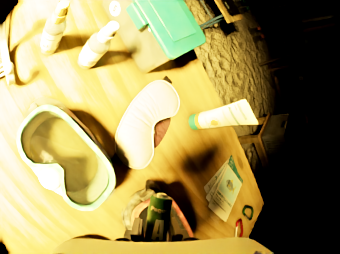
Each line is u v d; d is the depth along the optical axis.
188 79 0.462
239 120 0.379
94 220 0.271
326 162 3.129
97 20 0.299
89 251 0.062
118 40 0.333
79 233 0.247
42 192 0.217
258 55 2.789
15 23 0.176
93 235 0.263
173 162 0.405
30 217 0.192
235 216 0.555
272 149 1.794
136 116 0.344
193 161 0.447
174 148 0.411
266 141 1.831
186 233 0.134
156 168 0.374
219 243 0.079
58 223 0.225
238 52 2.282
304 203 2.054
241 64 2.287
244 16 2.708
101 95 0.306
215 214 0.487
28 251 0.170
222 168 0.522
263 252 0.068
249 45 2.592
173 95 0.410
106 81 0.314
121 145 0.319
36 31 0.212
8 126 0.186
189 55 0.474
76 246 0.063
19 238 0.166
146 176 0.356
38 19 0.210
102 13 0.306
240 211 0.577
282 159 1.783
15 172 0.188
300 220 4.296
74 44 0.269
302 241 2.763
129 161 0.327
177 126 0.423
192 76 0.473
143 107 0.355
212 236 0.472
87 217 0.263
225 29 2.141
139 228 0.125
